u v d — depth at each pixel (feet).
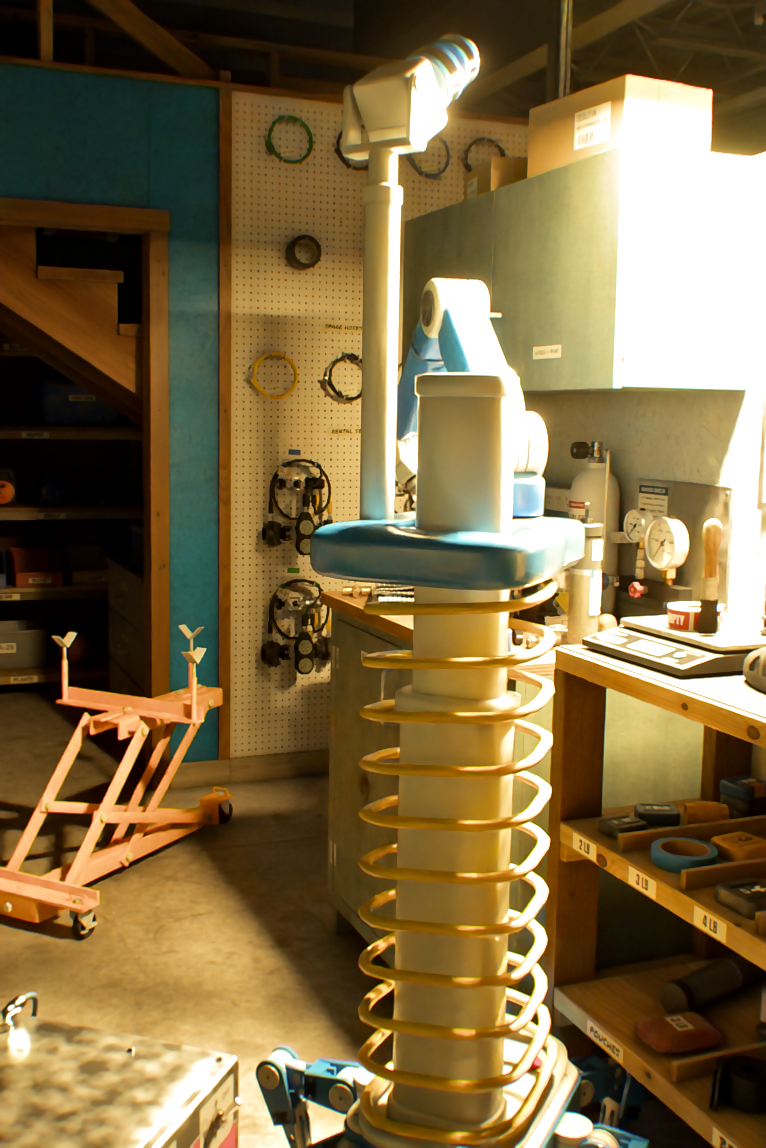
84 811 11.695
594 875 7.336
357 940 10.405
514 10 16.514
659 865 6.453
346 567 5.584
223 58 20.985
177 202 13.780
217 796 13.214
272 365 14.431
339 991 9.475
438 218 9.442
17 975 9.649
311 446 14.730
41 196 13.236
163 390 13.918
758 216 7.495
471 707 5.638
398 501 15.238
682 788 7.818
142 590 14.864
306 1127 6.887
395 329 5.941
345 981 9.644
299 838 12.898
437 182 14.923
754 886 5.987
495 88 17.430
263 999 9.323
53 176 13.257
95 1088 3.016
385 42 20.493
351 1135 6.075
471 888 5.764
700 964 7.647
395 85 5.745
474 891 5.764
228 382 14.186
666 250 7.298
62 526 20.191
